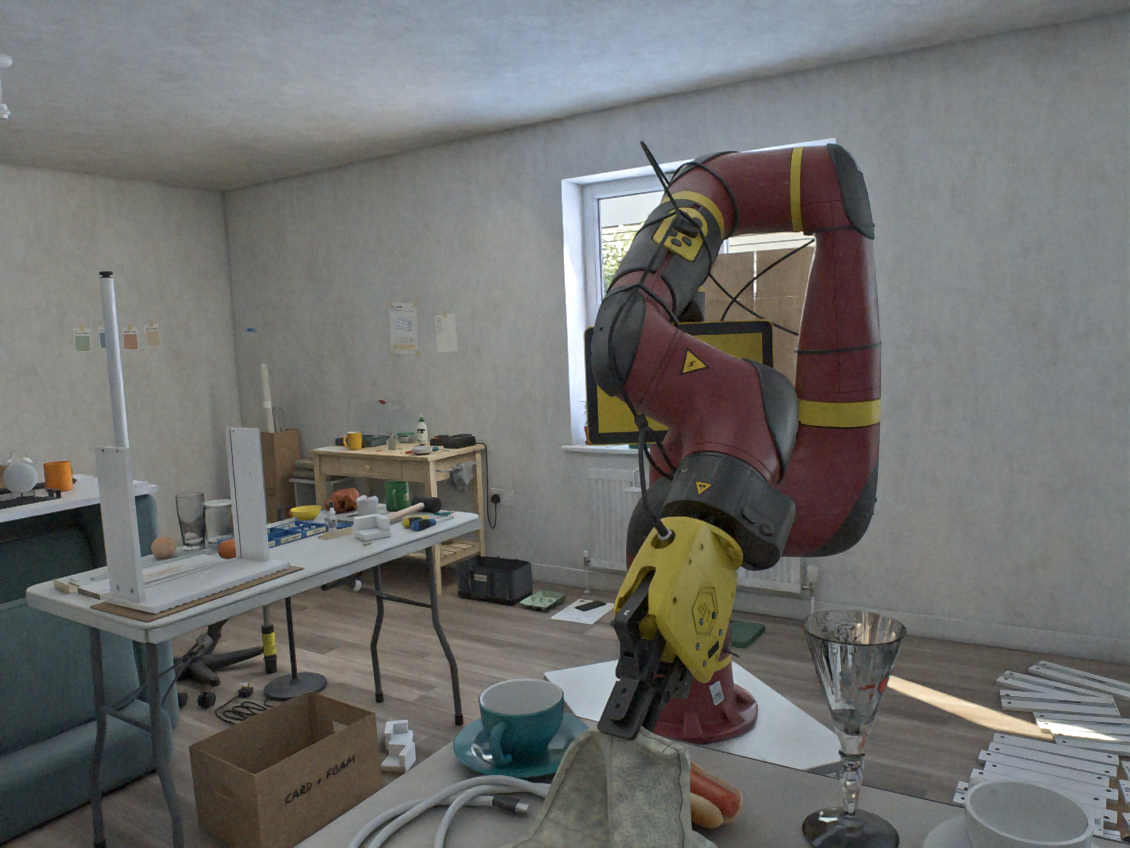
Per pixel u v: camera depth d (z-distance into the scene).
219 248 5.505
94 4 2.427
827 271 0.975
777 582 3.642
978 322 3.175
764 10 2.744
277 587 2.032
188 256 5.310
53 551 2.607
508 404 4.441
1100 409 2.985
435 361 4.681
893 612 3.463
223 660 3.356
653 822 0.563
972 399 3.219
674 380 0.719
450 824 0.701
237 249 5.506
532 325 4.298
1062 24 2.900
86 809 2.346
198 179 5.085
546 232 4.186
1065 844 0.536
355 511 2.836
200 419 5.420
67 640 2.442
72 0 2.386
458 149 4.422
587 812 0.669
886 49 3.174
